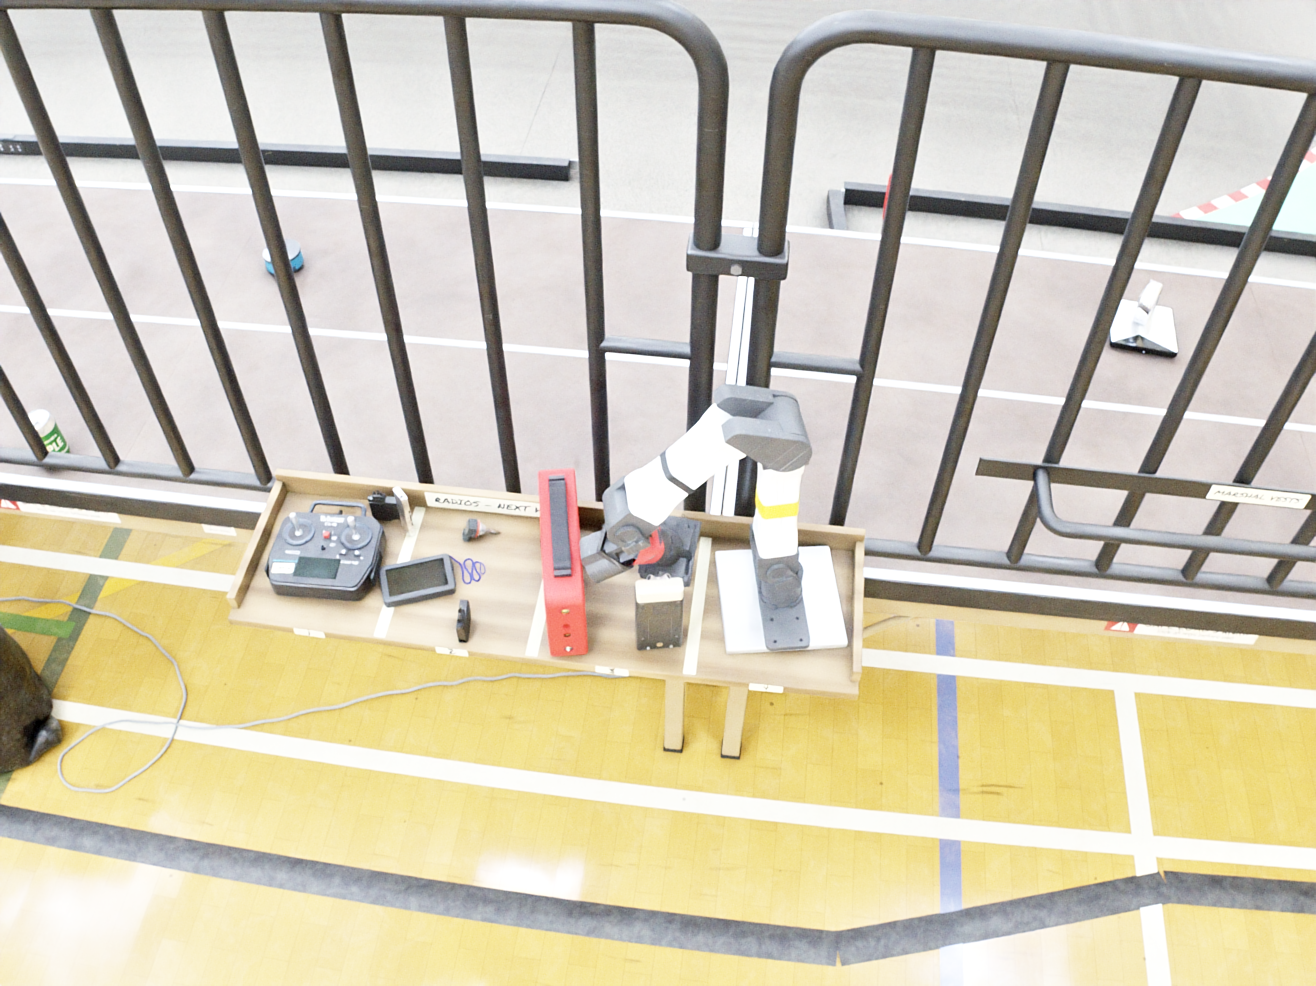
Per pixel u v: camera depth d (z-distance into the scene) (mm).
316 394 1805
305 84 4643
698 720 2745
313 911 2426
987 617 2128
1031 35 1207
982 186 4163
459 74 1339
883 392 2335
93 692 2775
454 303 2512
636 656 1742
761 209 1438
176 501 2145
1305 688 2781
